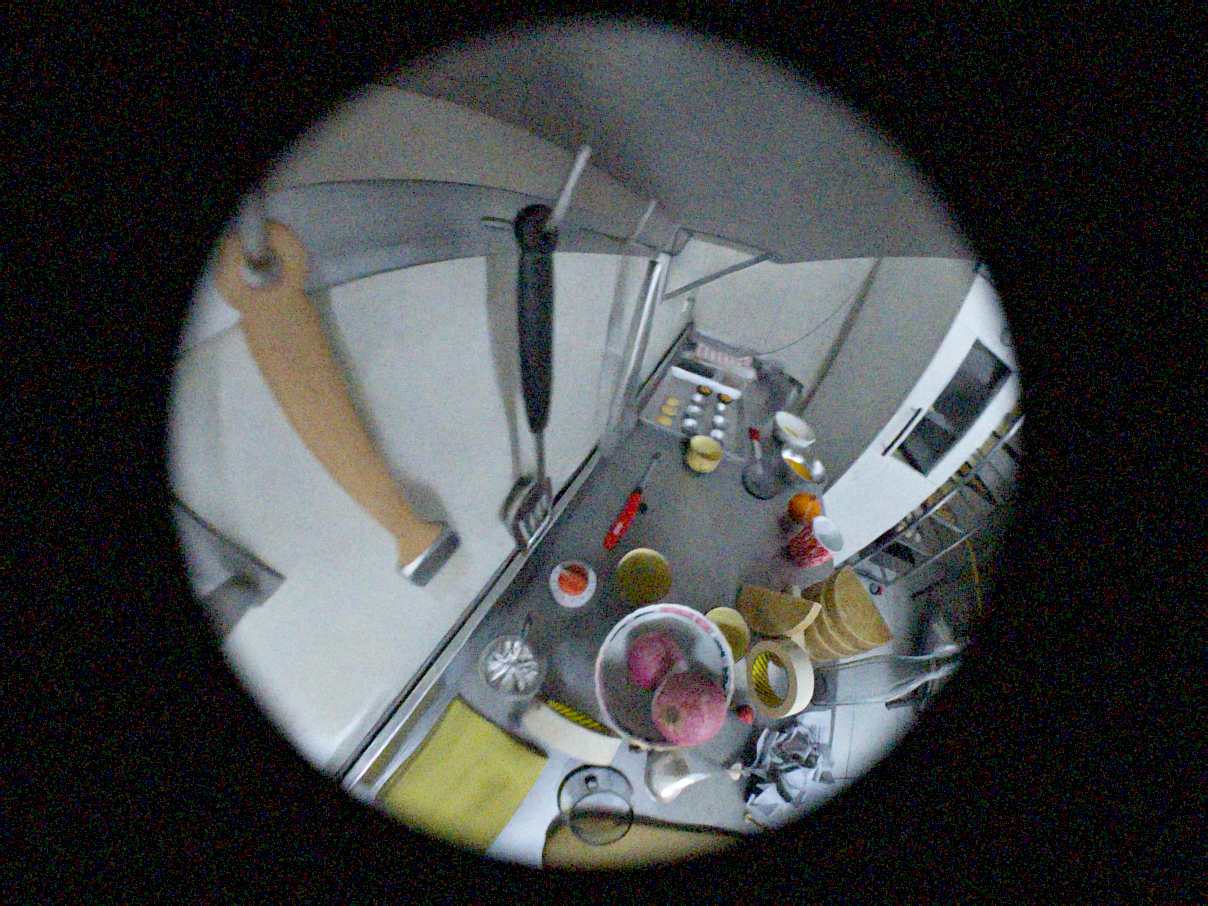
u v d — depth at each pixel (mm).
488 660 201
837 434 916
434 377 129
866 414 733
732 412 800
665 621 270
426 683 178
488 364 165
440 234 88
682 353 1132
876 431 655
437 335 119
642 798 141
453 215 88
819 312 1030
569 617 327
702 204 206
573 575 329
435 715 191
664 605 255
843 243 141
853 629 196
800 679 178
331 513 90
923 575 1070
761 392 971
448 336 126
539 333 129
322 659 84
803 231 167
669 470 573
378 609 130
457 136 64
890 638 161
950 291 307
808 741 154
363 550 113
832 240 149
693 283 490
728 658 207
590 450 489
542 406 163
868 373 761
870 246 111
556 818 117
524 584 345
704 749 187
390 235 69
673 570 397
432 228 83
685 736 132
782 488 563
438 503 167
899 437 554
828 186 70
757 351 1294
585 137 95
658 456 578
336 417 53
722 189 142
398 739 132
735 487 553
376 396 99
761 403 893
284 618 64
